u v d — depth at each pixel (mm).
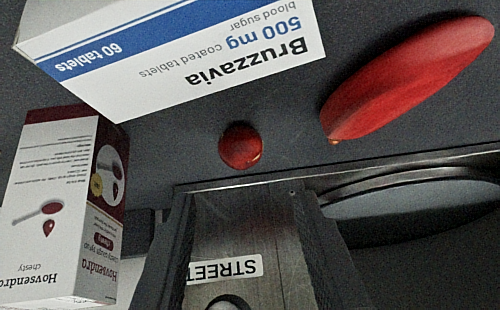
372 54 242
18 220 214
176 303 144
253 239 355
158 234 172
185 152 336
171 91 193
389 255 651
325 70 252
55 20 153
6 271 199
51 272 197
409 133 347
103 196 240
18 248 205
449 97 299
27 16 164
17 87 236
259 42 168
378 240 614
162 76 181
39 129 247
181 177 383
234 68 182
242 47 169
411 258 634
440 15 218
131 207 444
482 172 396
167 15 149
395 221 515
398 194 412
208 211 375
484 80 282
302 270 336
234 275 340
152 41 161
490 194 447
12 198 222
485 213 527
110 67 172
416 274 620
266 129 314
